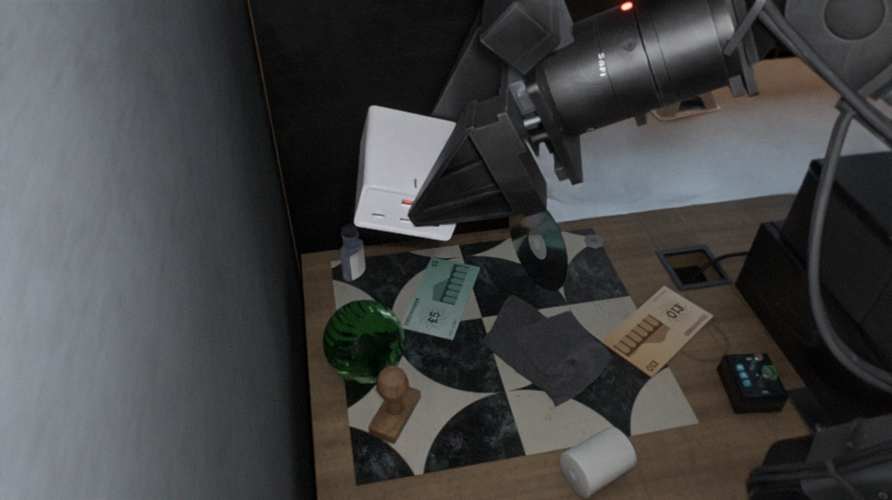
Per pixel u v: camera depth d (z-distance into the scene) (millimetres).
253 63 772
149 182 269
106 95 228
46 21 184
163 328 262
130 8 273
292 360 782
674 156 2669
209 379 332
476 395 718
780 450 523
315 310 806
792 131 2819
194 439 287
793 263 726
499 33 312
